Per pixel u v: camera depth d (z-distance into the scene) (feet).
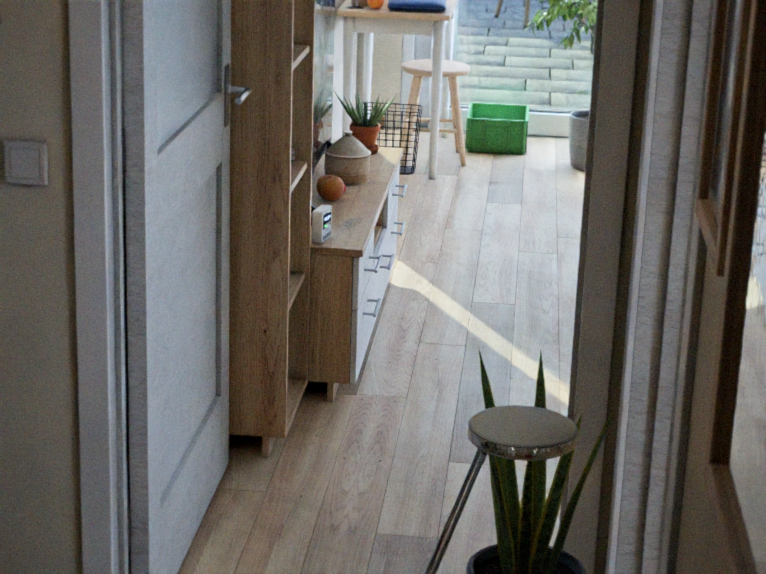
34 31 9.751
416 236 21.332
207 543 12.761
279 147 13.517
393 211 18.902
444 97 26.853
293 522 13.165
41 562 10.830
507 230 21.768
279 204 13.665
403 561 12.585
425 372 16.539
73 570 10.826
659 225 9.313
